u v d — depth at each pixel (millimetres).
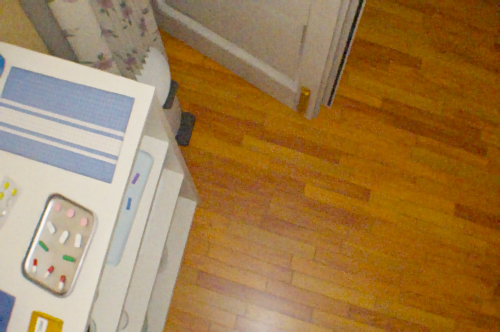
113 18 1104
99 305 982
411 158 1650
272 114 1683
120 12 1111
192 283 1563
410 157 1651
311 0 1103
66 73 853
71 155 814
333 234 1596
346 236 1595
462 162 1648
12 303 756
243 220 1606
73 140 821
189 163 1647
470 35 1752
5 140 820
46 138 822
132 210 1020
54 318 741
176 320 1538
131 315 1201
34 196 805
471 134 1669
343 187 1629
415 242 1590
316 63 1325
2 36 969
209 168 1643
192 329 1532
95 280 776
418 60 1728
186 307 1547
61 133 824
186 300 1552
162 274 1510
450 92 1702
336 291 1558
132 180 1027
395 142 1662
